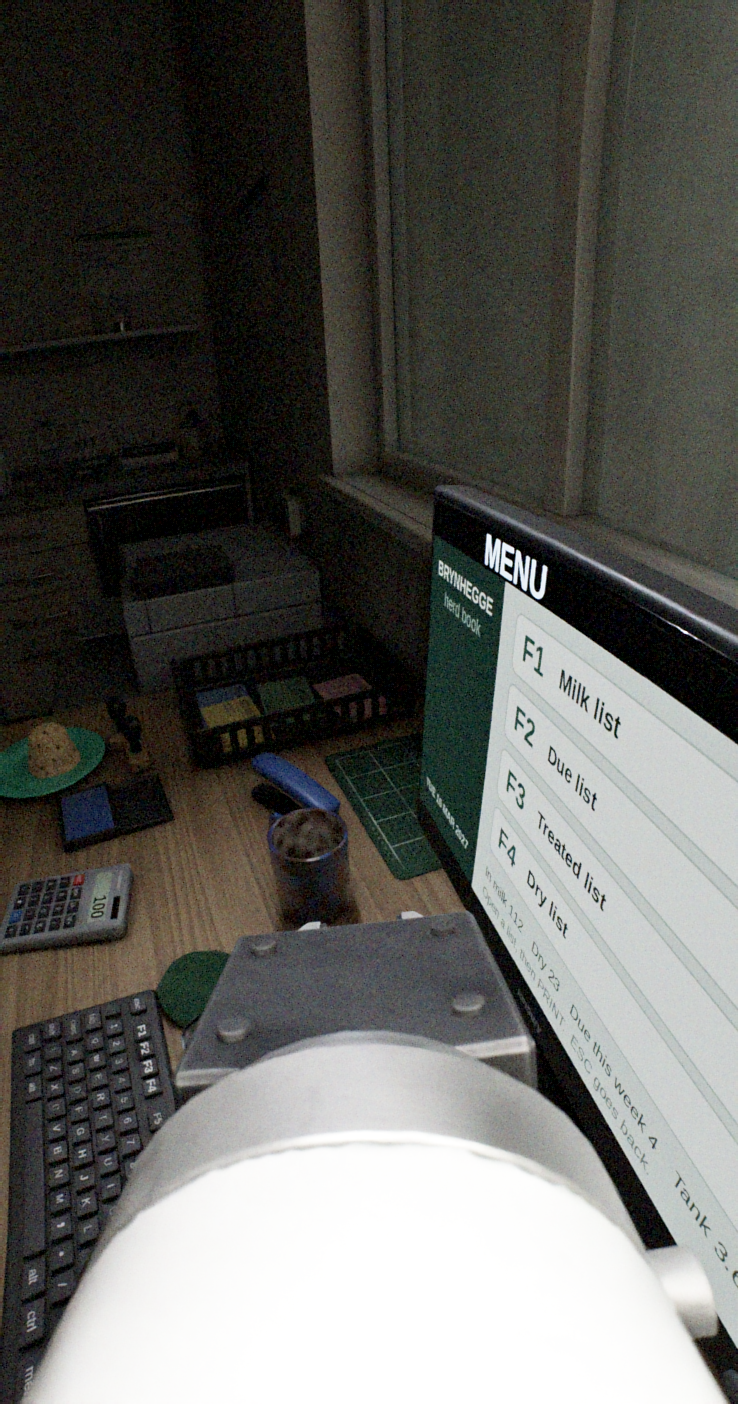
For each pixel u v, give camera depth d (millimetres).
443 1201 57
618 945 328
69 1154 467
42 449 2474
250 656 1246
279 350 1596
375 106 1044
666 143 1825
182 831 833
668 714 276
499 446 2110
